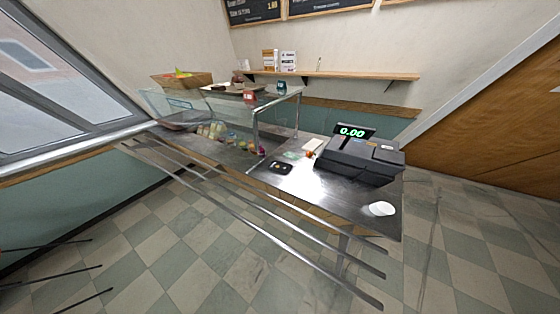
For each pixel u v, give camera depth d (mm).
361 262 456
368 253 1058
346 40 1050
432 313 812
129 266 1054
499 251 1035
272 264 1028
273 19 1146
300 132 1070
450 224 1201
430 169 1687
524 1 645
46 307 897
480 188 1477
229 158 845
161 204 1480
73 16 750
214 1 1205
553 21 646
